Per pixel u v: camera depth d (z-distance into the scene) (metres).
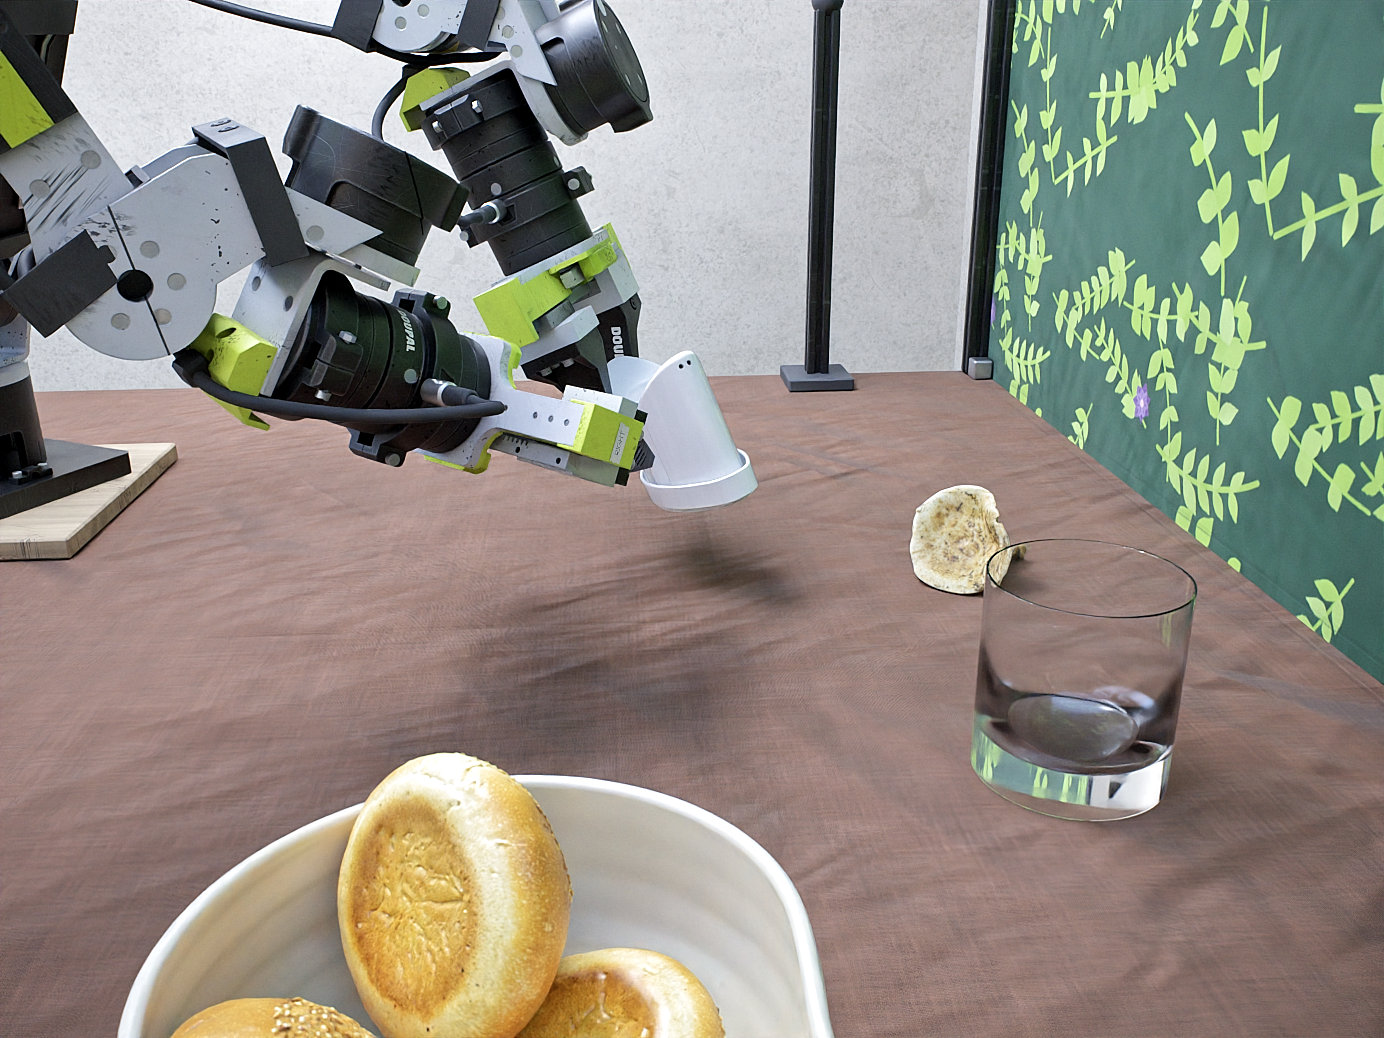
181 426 1.014
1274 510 0.669
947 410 1.048
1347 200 0.595
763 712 0.557
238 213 0.444
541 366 0.651
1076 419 0.948
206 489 0.860
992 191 1.112
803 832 0.470
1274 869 0.446
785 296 1.486
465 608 0.667
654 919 0.353
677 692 0.576
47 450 0.851
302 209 0.453
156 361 1.445
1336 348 0.608
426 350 0.519
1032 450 0.937
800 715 0.555
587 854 0.358
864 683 0.583
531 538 0.766
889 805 0.487
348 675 0.594
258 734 0.541
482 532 0.777
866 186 1.449
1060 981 0.392
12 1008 0.383
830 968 0.399
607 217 1.434
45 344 1.427
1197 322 0.749
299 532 0.779
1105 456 0.895
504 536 0.770
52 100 0.409
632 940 0.355
